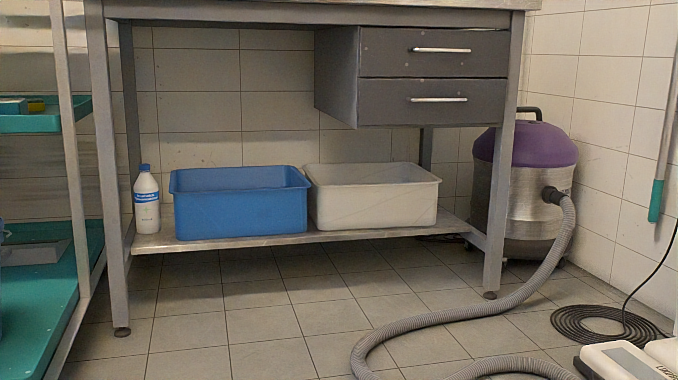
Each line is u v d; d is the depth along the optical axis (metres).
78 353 1.401
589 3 1.908
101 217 2.043
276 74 2.071
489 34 1.517
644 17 1.677
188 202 1.604
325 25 1.992
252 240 1.652
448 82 1.522
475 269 1.982
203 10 1.343
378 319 1.604
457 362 1.389
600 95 1.876
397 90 1.492
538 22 2.196
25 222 1.983
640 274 1.738
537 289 1.681
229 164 2.110
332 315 1.623
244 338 1.487
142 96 1.976
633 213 1.755
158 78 1.974
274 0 1.343
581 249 2.006
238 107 2.067
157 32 1.937
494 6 1.478
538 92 2.217
